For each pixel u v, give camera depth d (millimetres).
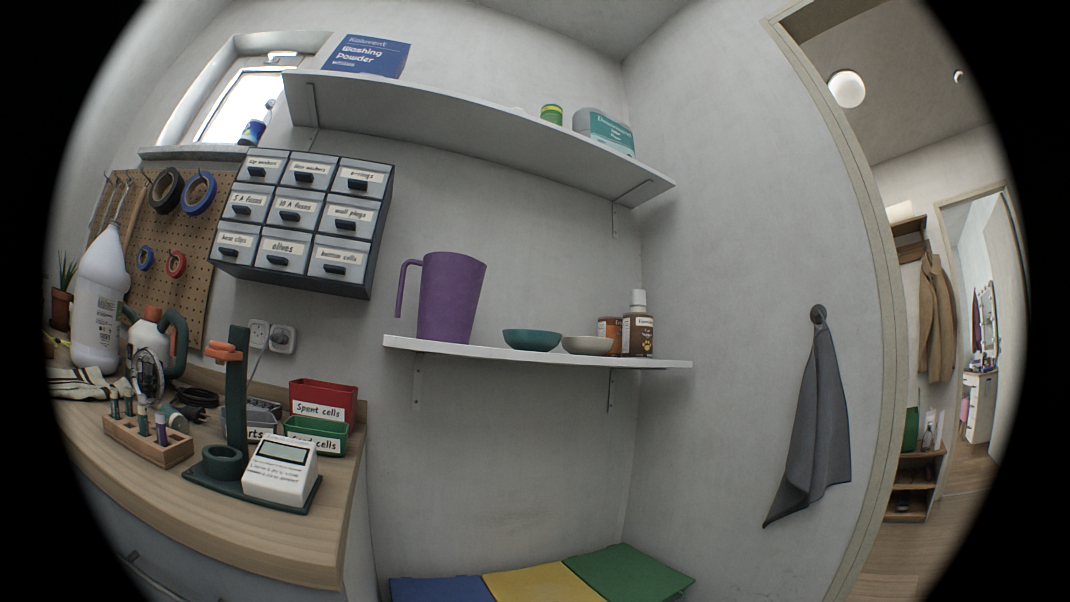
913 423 687
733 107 674
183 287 399
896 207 988
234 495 148
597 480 815
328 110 559
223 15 378
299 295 568
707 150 776
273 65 617
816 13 337
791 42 436
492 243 792
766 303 588
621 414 884
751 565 413
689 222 834
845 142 378
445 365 694
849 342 388
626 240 997
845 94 785
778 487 448
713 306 730
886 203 1164
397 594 423
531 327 802
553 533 728
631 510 821
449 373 695
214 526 96
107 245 143
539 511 724
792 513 391
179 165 397
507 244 809
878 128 901
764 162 599
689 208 837
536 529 710
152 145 319
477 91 846
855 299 385
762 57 545
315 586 117
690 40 803
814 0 297
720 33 669
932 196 739
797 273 520
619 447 864
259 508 155
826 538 289
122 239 268
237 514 128
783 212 556
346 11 662
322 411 435
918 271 932
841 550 240
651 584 515
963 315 1155
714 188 753
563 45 1077
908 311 1008
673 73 900
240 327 237
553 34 1069
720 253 726
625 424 885
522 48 968
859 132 1039
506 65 916
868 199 347
